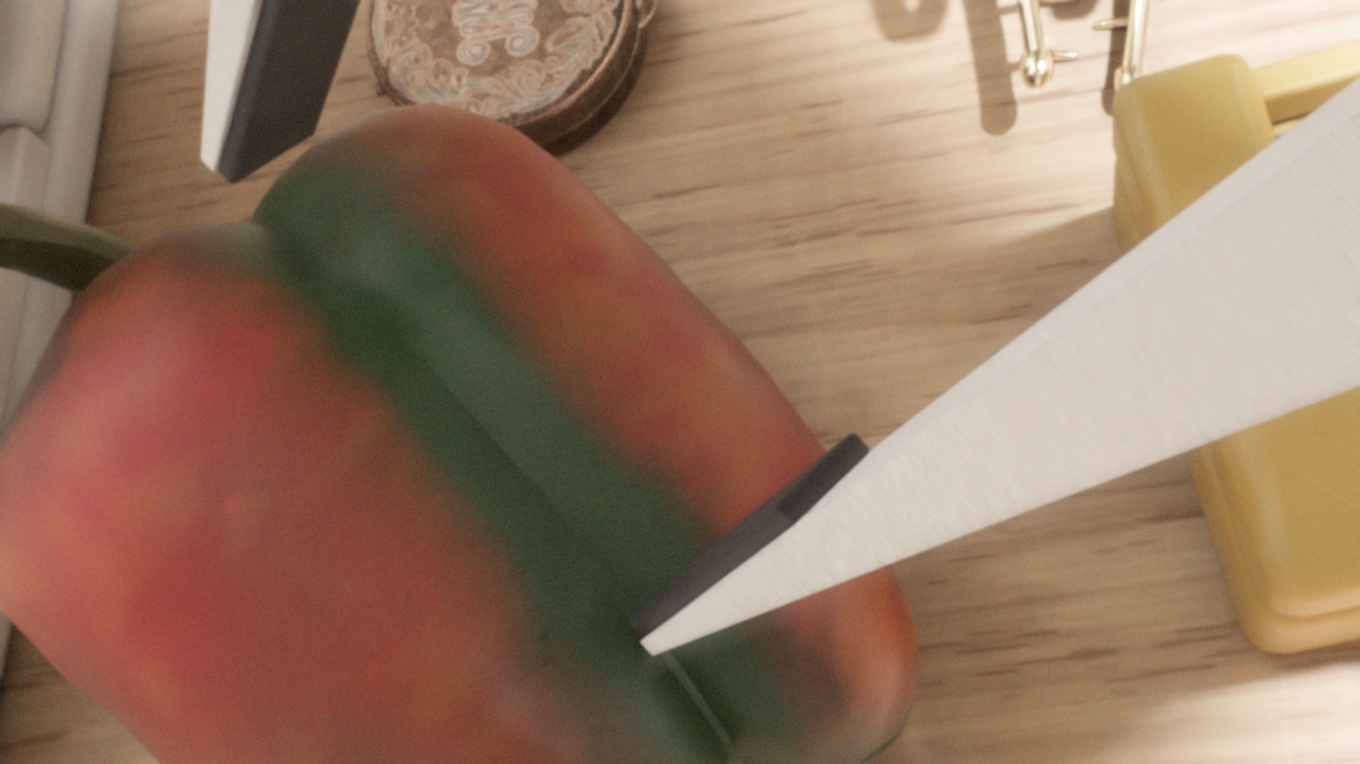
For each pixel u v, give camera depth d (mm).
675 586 144
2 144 240
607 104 242
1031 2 226
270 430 159
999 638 213
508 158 181
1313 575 175
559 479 165
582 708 157
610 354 167
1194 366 89
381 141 182
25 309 241
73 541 161
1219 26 232
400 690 155
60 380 166
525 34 241
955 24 240
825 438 225
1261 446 180
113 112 264
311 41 141
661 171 242
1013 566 215
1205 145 191
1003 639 213
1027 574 214
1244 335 86
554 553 162
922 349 226
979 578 215
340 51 148
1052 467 102
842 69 241
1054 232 228
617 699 158
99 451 161
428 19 245
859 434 224
